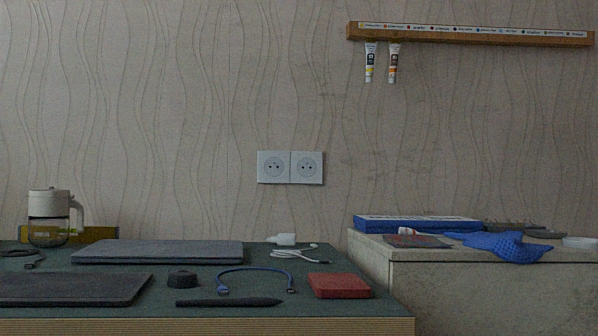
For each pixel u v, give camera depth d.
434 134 1.348
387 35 1.288
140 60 1.286
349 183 1.332
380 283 1.007
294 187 1.321
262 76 1.310
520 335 0.956
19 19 1.262
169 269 0.928
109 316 0.633
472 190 1.358
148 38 1.287
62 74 1.272
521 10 1.361
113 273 0.840
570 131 1.376
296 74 1.317
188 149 1.299
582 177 1.381
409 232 1.142
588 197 1.383
